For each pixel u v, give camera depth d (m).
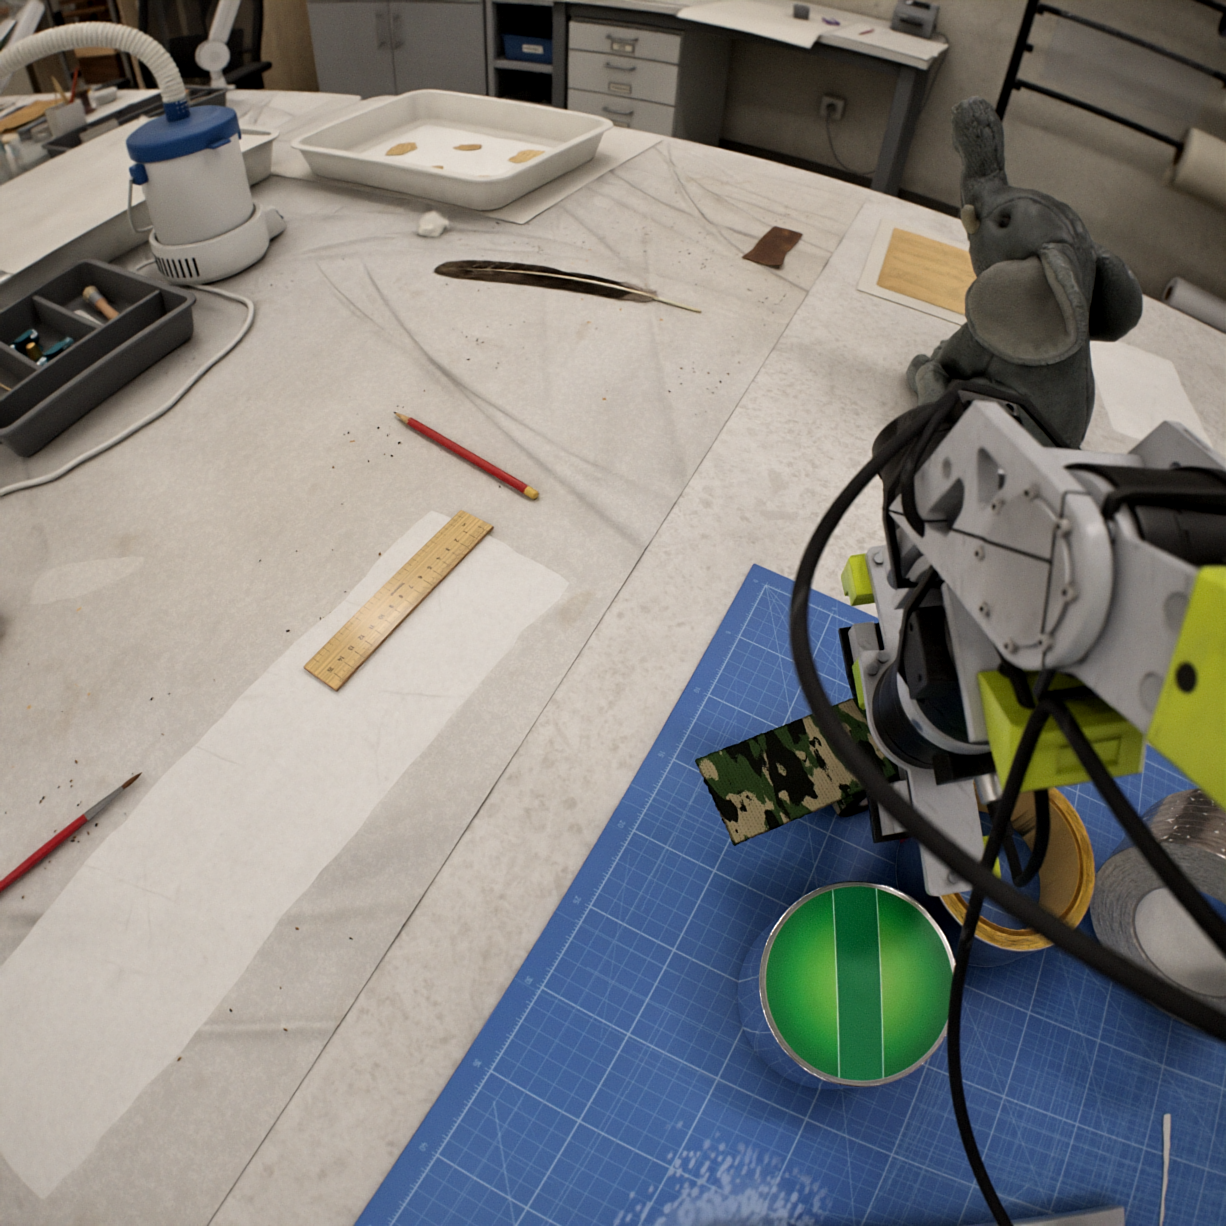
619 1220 0.280
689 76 2.210
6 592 0.487
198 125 0.626
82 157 0.926
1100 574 0.139
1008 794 0.180
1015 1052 0.323
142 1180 0.272
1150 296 2.350
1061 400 0.530
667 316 0.715
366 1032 0.332
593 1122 0.309
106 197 0.807
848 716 0.388
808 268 0.798
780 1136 0.304
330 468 0.570
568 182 0.921
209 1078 0.309
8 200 0.843
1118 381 0.712
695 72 2.237
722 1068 0.325
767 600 0.502
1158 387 0.715
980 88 2.173
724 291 0.753
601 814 0.411
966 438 0.187
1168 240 2.181
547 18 2.688
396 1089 0.316
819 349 0.695
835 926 0.325
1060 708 0.160
